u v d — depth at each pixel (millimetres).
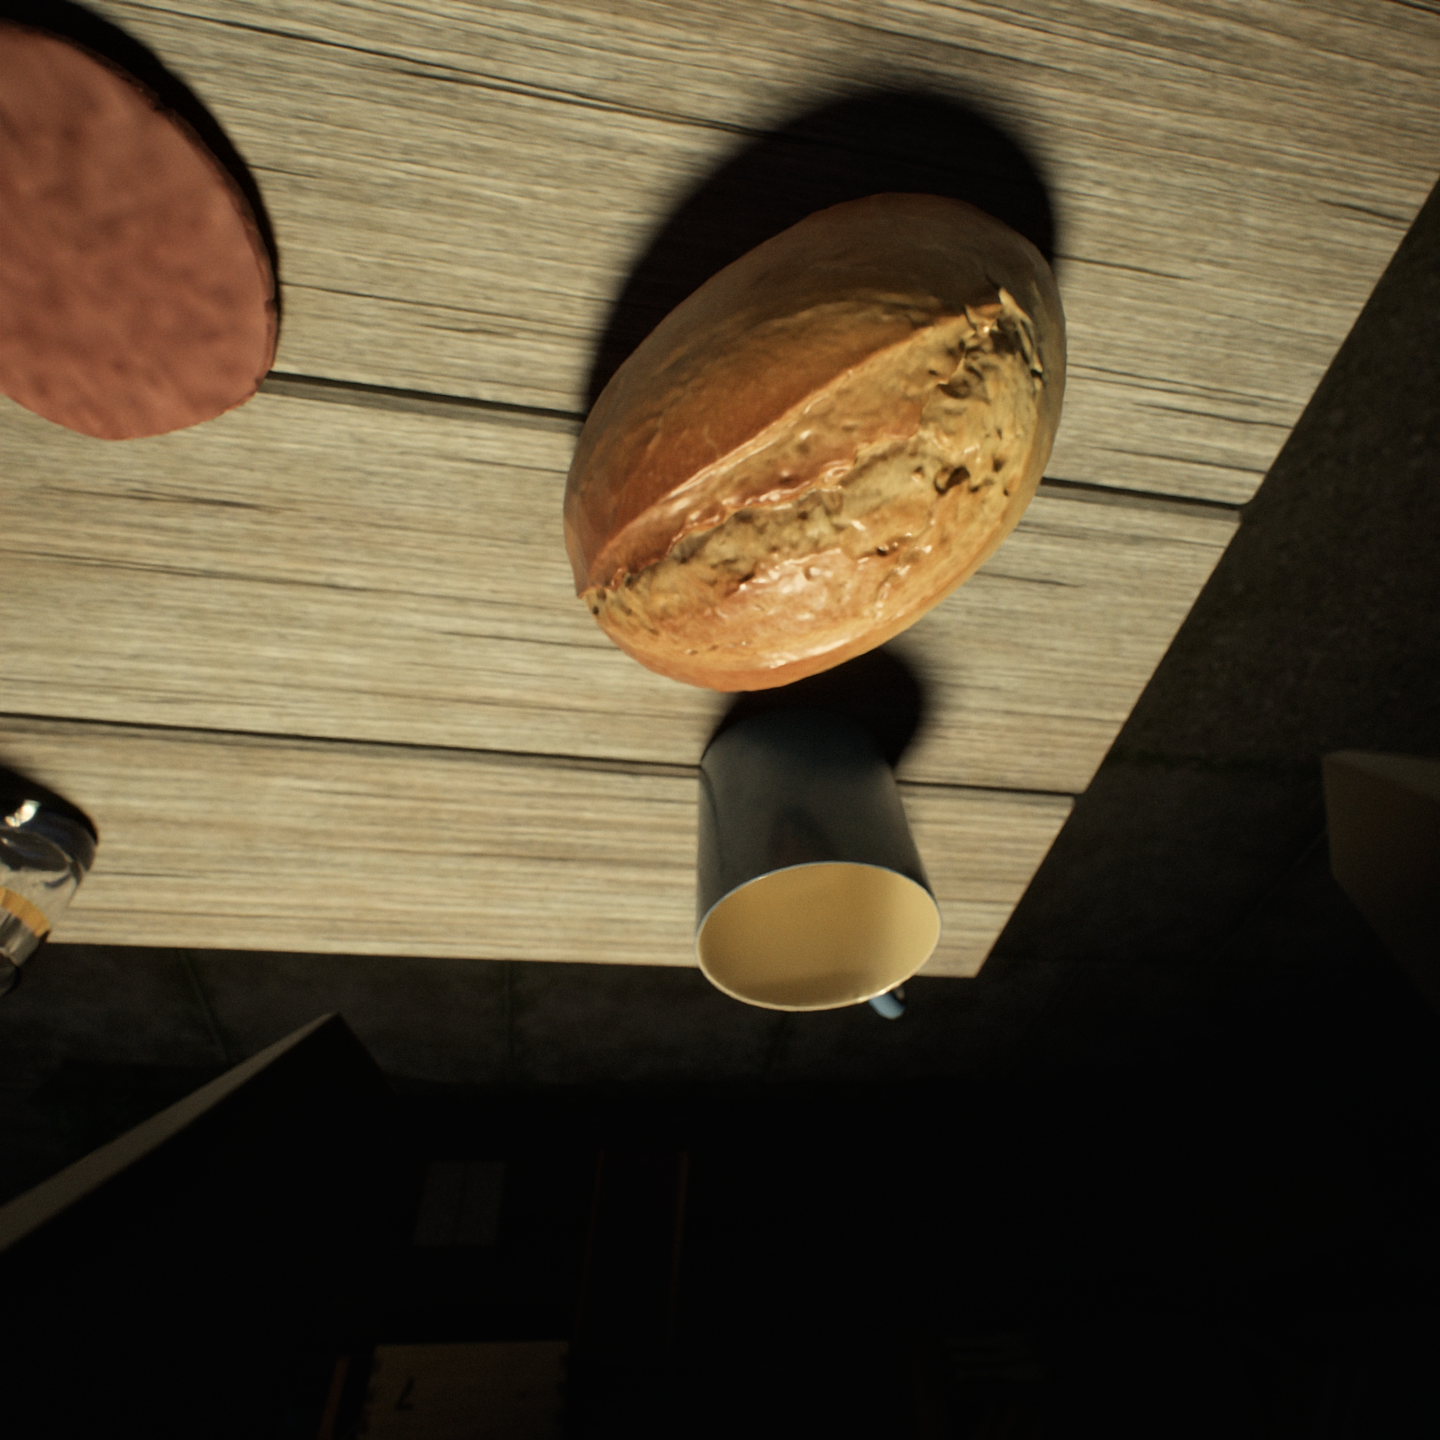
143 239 203
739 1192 2514
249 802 337
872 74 202
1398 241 234
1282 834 1636
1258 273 237
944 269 180
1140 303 240
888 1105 2227
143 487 254
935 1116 2295
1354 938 1883
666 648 225
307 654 295
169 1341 51
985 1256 3021
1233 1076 2233
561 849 367
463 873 372
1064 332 205
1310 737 1472
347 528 267
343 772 331
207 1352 53
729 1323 2156
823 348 174
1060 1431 2042
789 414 177
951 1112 2287
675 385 187
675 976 1795
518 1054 1948
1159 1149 2240
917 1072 2133
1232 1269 2303
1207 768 1501
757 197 217
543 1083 2037
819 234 187
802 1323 2182
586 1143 2256
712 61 199
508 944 407
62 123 188
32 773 320
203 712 308
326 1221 63
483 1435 1789
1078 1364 2066
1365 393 1084
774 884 350
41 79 183
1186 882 1712
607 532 202
